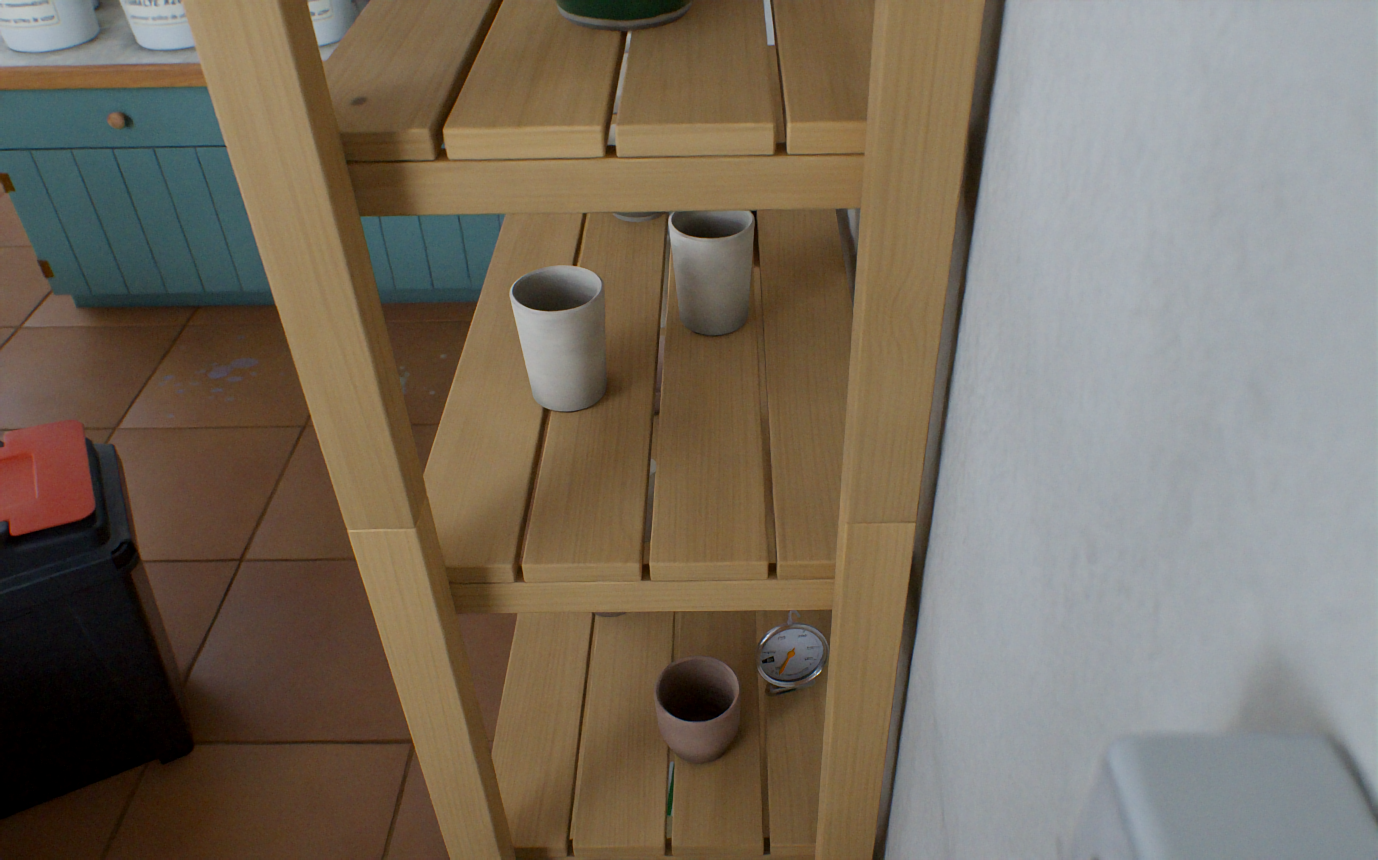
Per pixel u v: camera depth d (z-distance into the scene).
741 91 0.607
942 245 0.576
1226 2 0.286
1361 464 0.228
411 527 0.705
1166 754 0.232
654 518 0.812
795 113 0.582
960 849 0.639
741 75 0.625
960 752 0.635
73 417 2.383
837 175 0.591
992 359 0.546
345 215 0.581
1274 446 0.264
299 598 1.958
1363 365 0.227
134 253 2.566
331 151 0.562
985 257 0.558
